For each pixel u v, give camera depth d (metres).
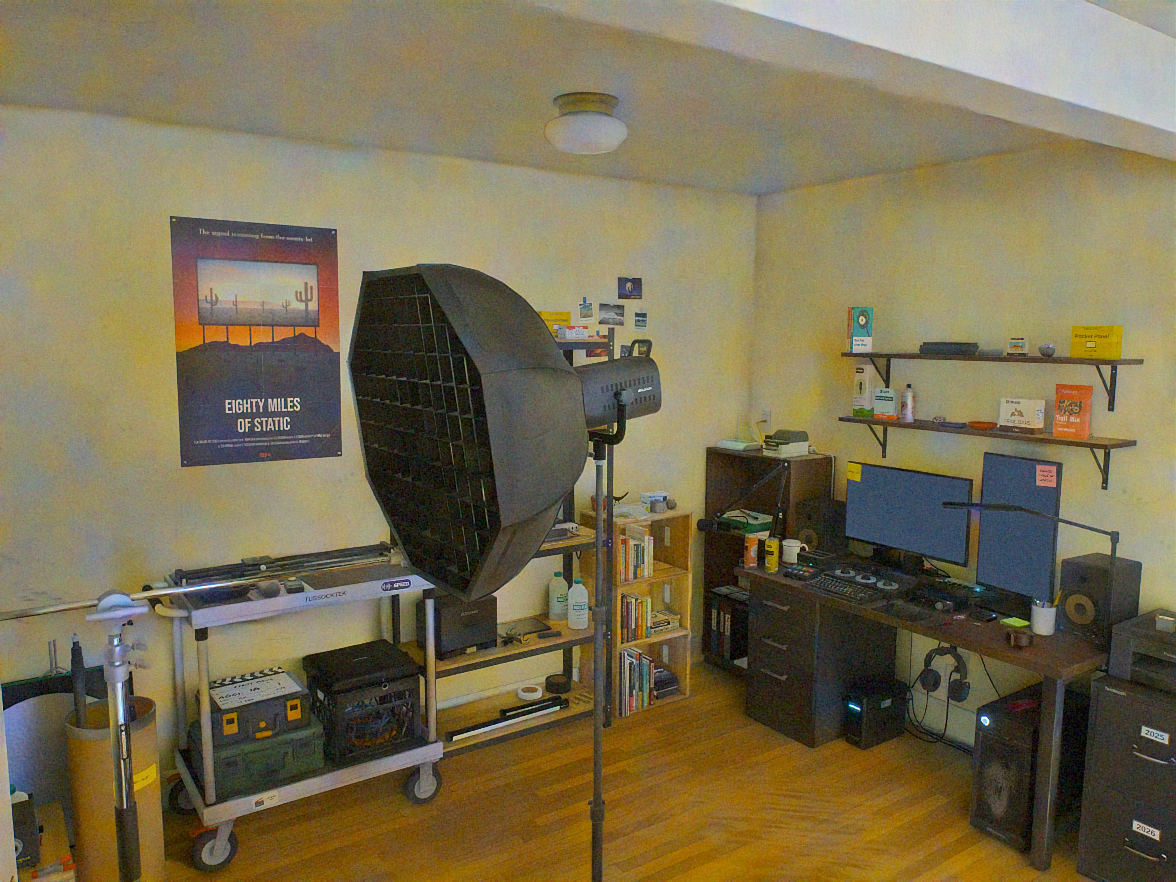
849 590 3.600
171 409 3.232
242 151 3.273
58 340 3.009
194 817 3.312
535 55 2.345
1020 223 3.575
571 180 4.088
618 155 3.681
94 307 3.058
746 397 4.876
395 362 1.645
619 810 3.370
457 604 3.648
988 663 3.827
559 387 1.506
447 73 2.513
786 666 3.914
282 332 3.422
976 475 3.811
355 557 3.635
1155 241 3.173
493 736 3.731
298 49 2.302
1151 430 3.228
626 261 4.315
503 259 3.934
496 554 1.486
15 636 3.032
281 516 3.502
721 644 4.780
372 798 3.451
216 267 3.264
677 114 2.980
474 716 3.910
